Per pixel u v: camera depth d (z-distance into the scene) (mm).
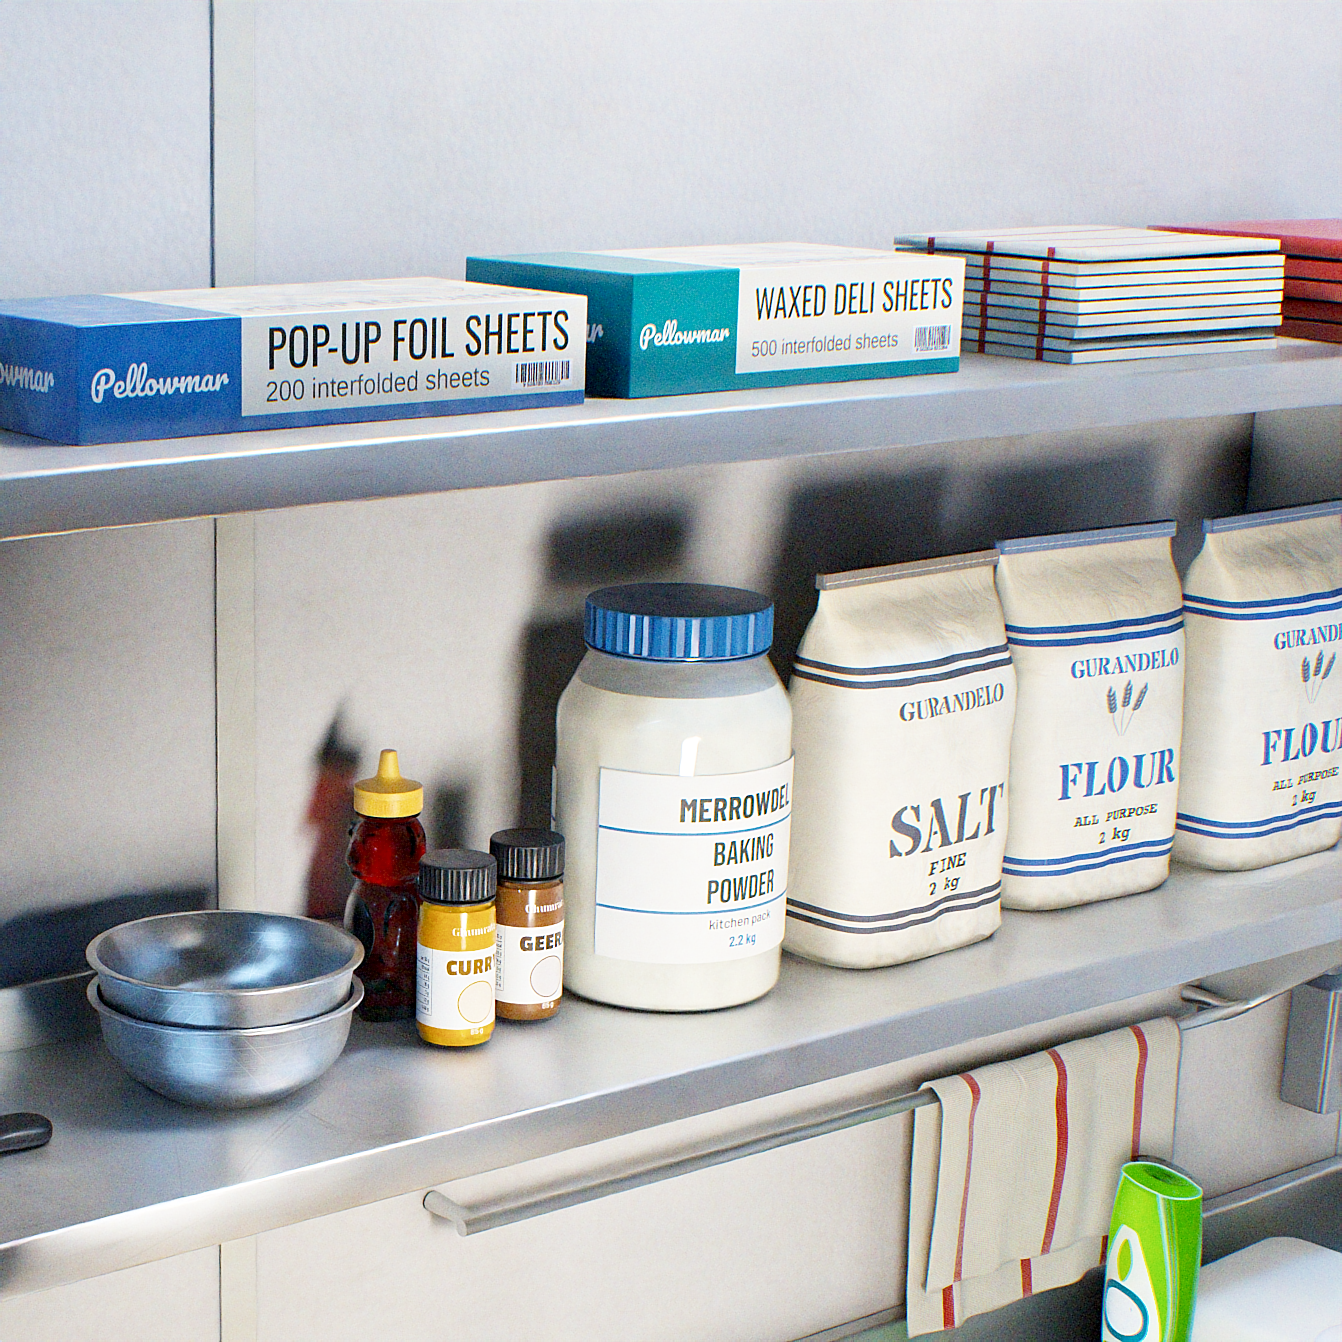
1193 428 2270
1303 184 2271
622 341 1646
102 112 1654
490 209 1827
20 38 1612
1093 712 2017
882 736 1870
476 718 1930
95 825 1781
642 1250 2156
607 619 1796
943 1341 2347
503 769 1956
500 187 1827
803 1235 2255
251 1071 1637
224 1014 1622
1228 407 1867
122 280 1691
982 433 1742
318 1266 1978
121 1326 1895
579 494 1930
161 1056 1640
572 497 1927
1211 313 1913
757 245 1859
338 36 1730
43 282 1662
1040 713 2004
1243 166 2225
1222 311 1919
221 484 1442
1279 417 2284
